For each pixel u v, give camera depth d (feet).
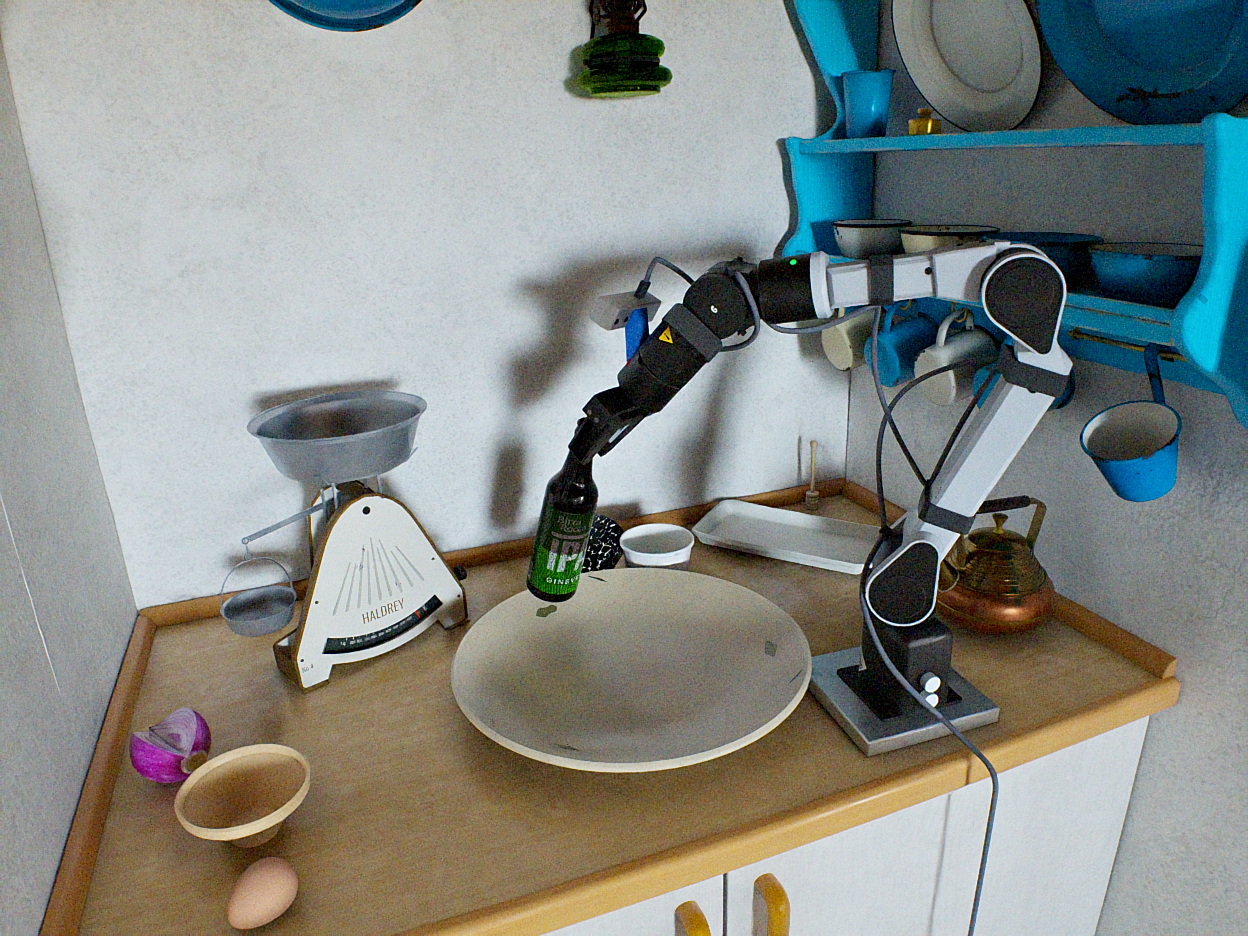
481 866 2.170
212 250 3.127
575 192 3.553
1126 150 2.670
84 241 2.964
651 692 2.809
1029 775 2.716
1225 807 2.682
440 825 2.316
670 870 2.161
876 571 2.509
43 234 2.916
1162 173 2.566
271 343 3.307
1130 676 2.812
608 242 3.673
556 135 3.452
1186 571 2.711
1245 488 2.480
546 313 3.673
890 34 3.632
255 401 3.353
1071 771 2.801
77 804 2.335
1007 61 2.986
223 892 2.101
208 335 3.216
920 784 2.418
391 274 3.389
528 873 2.143
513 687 2.838
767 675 2.802
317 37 3.030
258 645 3.257
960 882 2.767
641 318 2.679
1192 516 2.663
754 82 3.684
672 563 3.465
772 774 2.460
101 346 3.090
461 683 2.727
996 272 2.112
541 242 3.568
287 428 3.053
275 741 2.689
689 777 2.464
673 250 3.793
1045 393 2.220
